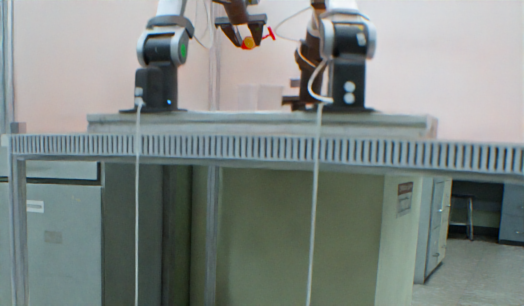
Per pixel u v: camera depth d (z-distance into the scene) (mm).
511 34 1754
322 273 2299
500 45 1779
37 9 1540
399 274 2586
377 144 1022
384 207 2159
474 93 1851
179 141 1219
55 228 2171
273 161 1167
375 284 2206
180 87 2143
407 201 2541
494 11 1765
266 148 1129
